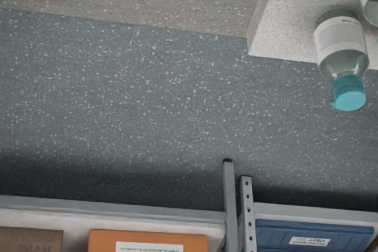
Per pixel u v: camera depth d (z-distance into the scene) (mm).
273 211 2328
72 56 1898
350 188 2471
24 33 1825
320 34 650
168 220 2163
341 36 635
